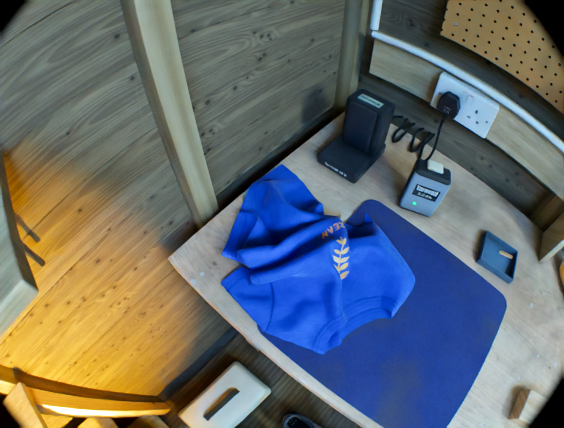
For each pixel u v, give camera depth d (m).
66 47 0.228
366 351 0.415
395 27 0.558
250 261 0.462
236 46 0.435
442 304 0.449
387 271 0.466
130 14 0.247
